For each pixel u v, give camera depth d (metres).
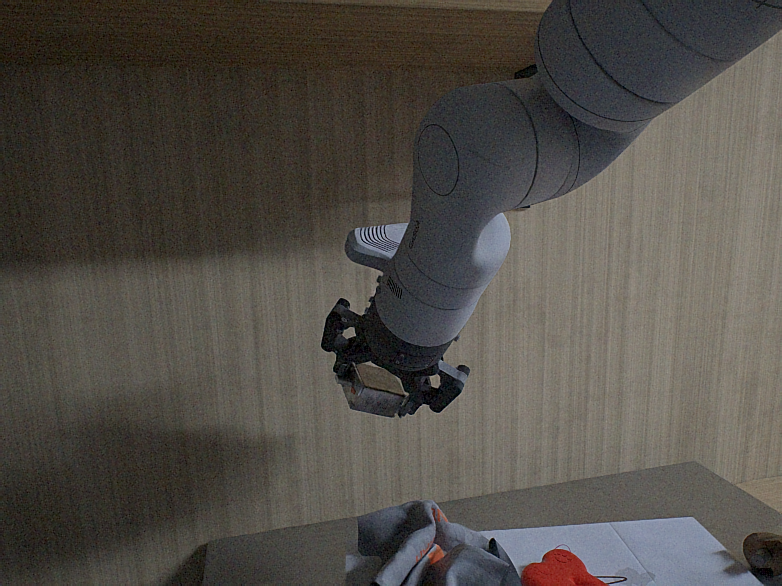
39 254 0.570
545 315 0.718
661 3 0.188
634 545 0.626
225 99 0.585
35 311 0.578
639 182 0.716
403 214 0.651
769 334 0.809
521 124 0.274
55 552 0.627
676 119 0.712
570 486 0.751
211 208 0.601
